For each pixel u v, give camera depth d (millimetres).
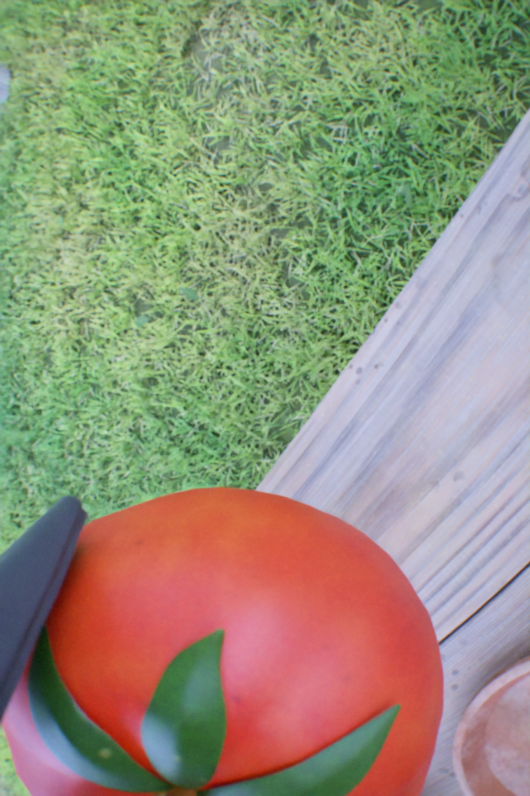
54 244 1498
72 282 1477
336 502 333
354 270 1079
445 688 312
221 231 1217
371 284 1066
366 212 1047
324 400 328
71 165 1385
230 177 1156
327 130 1056
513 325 267
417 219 978
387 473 314
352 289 1061
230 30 1117
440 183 965
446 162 918
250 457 1264
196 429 1329
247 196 1171
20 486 1736
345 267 1071
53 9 1376
